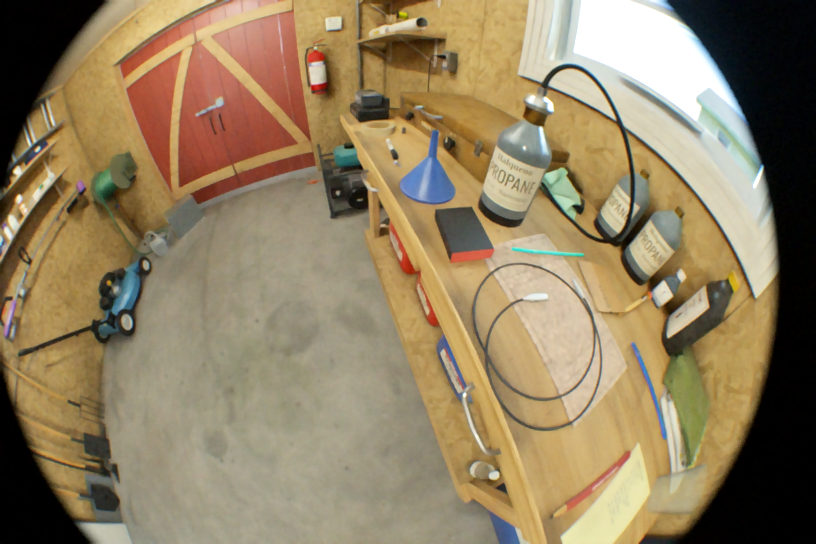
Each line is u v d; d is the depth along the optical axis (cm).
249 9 66.9
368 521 64.3
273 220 174.3
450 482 75.6
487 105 62.4
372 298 132.8
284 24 93.2
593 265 32.6
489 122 46.5
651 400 16.4
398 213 40.5
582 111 36.0
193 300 129.1
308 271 143.7
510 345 25.3
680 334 16.6
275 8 75.6
